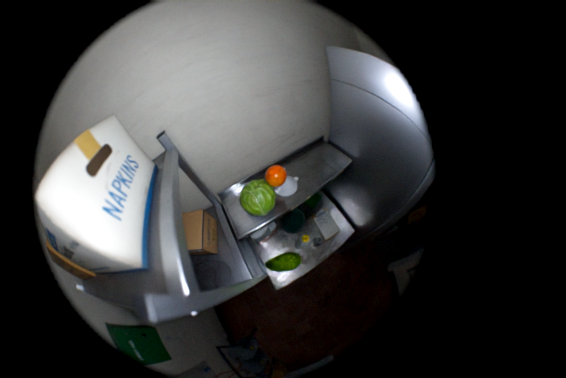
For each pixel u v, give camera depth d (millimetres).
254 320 983
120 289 119
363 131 343
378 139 271
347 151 518
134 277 134
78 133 161
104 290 115
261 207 444
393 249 571
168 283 120
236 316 1080
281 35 195
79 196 71
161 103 286
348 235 638
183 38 156
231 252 492
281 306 1022
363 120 310
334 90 365
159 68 205
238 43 216
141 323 302
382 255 689
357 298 563
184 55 205
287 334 680
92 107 153
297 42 218
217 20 128
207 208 675
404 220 603
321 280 1043
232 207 593
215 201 627
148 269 140
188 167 444
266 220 499
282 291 1159
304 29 151
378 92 137
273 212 509
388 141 214
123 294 111
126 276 138
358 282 722
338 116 452
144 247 159
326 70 325
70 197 54
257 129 478
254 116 433
